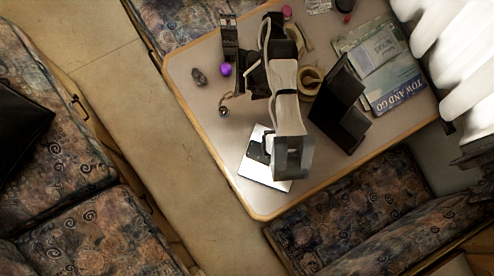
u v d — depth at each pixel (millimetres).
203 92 871
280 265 1651
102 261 1072
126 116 1471
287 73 512
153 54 1363
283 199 932
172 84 857
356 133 838
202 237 1570
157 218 1316
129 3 1076
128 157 1485
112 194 1067
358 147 962
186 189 1541
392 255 929
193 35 1104
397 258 920
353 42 927
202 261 1578
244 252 1613
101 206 1055
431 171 1246
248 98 894
